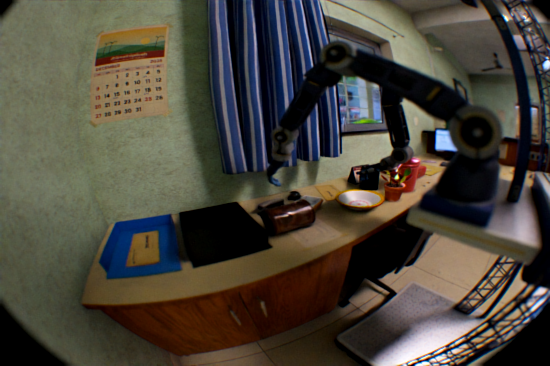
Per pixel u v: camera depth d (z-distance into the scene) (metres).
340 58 0.390
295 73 0.864
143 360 0.195
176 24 0.654
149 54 0.648
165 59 0.688
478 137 0.214
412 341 0.324
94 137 0.620
